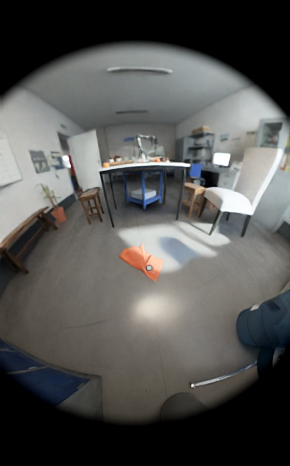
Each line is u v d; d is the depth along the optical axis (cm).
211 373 17.1
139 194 155.9
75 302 57.0
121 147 366.0
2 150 43.9
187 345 32.9
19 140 62.4
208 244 89.7
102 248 99.9
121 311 53.3
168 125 303.5
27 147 80.6
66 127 167.1
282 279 36.1
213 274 64.2
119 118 246.3
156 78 70.8
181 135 299.5
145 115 235.7
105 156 384.5
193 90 85.5
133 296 61.0
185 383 16.9
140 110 200.3
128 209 167.3
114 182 422.3
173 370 23.8
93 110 166.0
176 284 64.2
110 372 24.8
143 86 95.3
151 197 165.4
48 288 63.7
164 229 116.0
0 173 51.3
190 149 266.6
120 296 61.5
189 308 49.5
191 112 180.7
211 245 88.1
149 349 34.6
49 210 154.1
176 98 127.1
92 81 65.6
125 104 163.0
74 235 122.6
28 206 104.6
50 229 144.7
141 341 38.5
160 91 108.8
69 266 83.1
